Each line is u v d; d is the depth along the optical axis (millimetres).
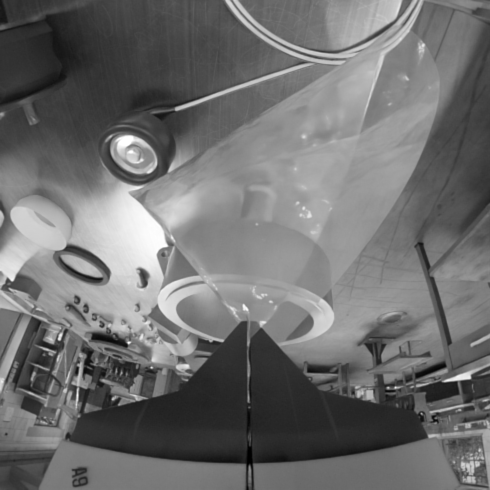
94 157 236
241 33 147
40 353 4206
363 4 123
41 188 273
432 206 1300
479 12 473
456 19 607
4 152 229
